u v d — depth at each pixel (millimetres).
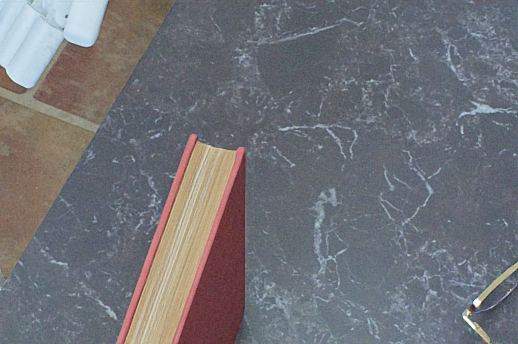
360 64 926
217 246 641
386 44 935
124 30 1848
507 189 875
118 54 1827
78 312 828
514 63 927
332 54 930
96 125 1769
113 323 825
